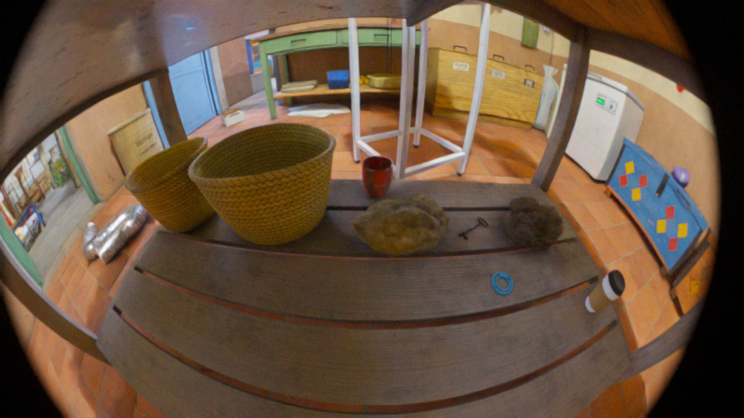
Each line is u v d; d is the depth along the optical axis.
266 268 0.393
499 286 0.329
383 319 0.310
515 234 0.388
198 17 0.156
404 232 0.383
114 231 0.540
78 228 0.634
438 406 0.272
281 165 0.549
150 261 0.372
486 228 0.454
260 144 0.511
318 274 0.385
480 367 0.217
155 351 0.201
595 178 0.868
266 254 0.422
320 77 2.063
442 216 0.420
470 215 0.494
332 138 0.417
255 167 0.532
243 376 0.217
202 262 0.393
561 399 0.105
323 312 0.323
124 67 0.172
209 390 0.181
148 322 0.244
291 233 0.416
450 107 1.628
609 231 0.540
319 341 0.281
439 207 0.437
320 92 1.681
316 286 0.364
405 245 0.379
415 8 0.268
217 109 2.288
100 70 0.106
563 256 0.346
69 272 0.341
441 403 0.276
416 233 0.384
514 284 0.325
